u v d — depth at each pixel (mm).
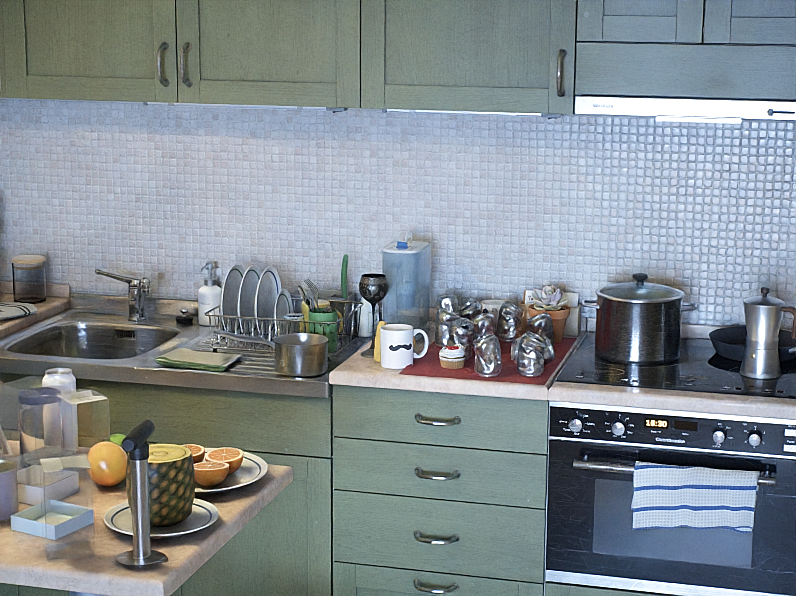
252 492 2880
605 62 3712
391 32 3843
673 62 3670
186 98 4013
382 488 3817
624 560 3688
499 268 4240
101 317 4507
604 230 4141
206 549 2622
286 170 4348
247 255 4429
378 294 3861
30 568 2515
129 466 2651
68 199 4545
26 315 4363
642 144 4069
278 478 2972
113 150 4474
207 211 4435
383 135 4251
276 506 3913
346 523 3861
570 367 3792
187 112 4392
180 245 4478
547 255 4197
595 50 3713
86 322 4458
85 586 2490
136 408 3953
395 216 4288
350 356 4064
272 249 4406
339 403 3802
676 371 3759
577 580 3728
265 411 3859
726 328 4027
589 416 3640
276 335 4318
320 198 4336
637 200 4102
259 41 3938
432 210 4257
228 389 3850
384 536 3841
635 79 3701
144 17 4008
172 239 4481
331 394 3807
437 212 4254
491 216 4216
